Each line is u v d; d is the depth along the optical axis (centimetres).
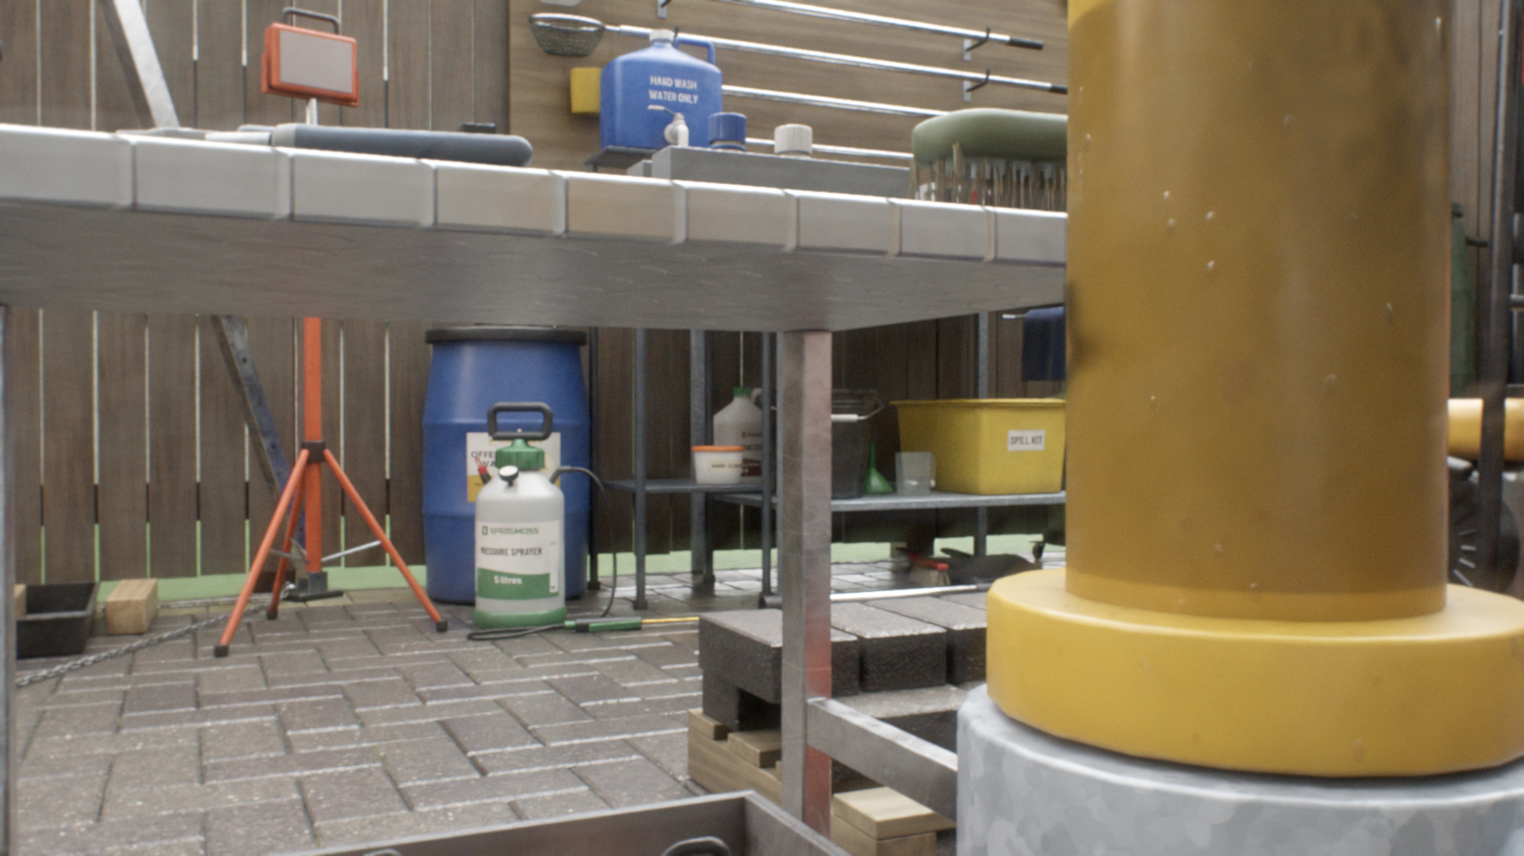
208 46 286.5
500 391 274.6
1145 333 23.3
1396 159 22.1
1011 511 381.1
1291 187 21.9
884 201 45.5
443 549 278.3
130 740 162.7
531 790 141.0
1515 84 141.3
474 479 274.3
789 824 77.0
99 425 278.7
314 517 239.4
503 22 314.6
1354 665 20.4
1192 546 22.7
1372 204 22.0
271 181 36.9
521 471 249.2
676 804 81.0
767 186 59.4
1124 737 21.8
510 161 40.5
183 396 285.5
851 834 110.4
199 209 36.1
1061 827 22.2
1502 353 142.7
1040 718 23.4
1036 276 51.7
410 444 306.6
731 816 82.5
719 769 137.6
